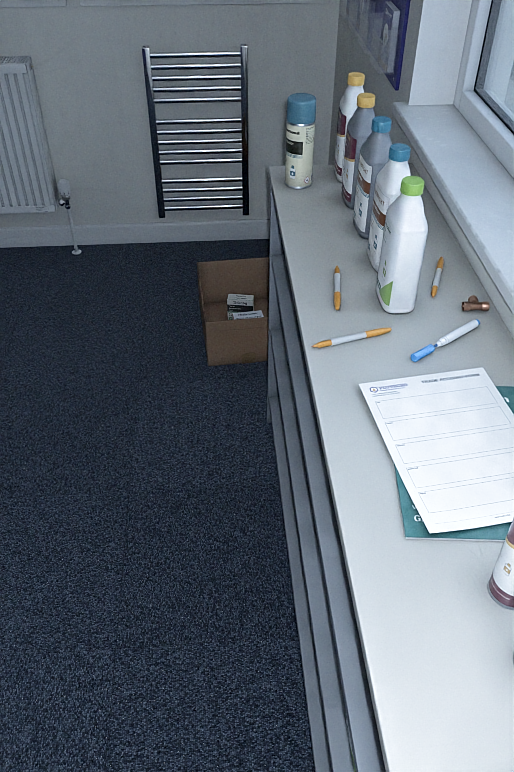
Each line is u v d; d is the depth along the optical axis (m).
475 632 0.783
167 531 1.962
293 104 1.510
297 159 1.585
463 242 1.429
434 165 1.497
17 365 2.515
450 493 0.927
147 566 1.874
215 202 3.095
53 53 2.643
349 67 2.476
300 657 1.682
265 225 3.172
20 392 2.404
